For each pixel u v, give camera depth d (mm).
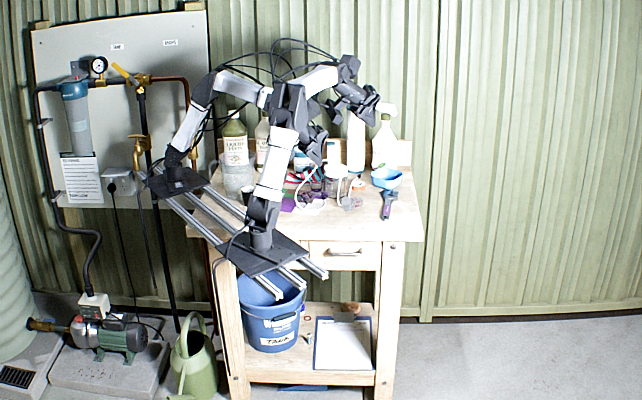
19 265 2329
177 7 2090
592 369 2307
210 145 2261
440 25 2054
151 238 2551
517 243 2504
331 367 2105
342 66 1691
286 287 2287
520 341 2527
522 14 2042
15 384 2091
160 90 2161
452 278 2603
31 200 2519
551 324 2623
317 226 1778
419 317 2677
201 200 1942
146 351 2399
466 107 2224
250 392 2246
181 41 2068
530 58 2122
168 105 2189
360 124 2045
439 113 2213
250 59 2182
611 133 2239
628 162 2295
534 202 2380
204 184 1994
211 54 2152
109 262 2657
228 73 1788
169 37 2062
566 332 2559
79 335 2282
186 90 2072
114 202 2328
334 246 1852
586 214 2422
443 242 2501
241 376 2131
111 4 2083
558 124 2239
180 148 1914
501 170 2321
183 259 2624
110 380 2215
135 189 2363
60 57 2101
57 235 2604
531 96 2190
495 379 2313
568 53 2095
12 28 2096
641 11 1975
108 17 2108
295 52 2163
